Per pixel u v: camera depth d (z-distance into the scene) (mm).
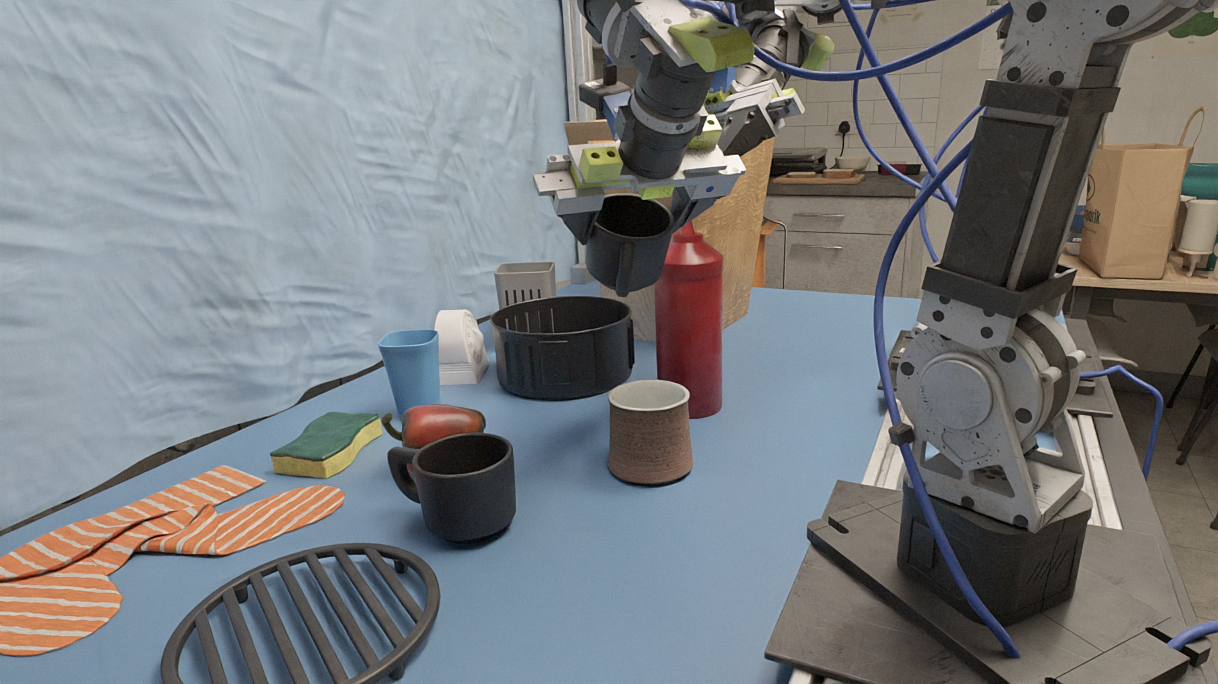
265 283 875
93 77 708
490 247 1289
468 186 1222
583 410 877
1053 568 430
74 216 708
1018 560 411
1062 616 433
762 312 1255
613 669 470
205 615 510
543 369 891
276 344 897
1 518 665
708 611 520
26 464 680
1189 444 2412
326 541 626
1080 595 450
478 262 1269
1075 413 739
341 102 968
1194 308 2641
